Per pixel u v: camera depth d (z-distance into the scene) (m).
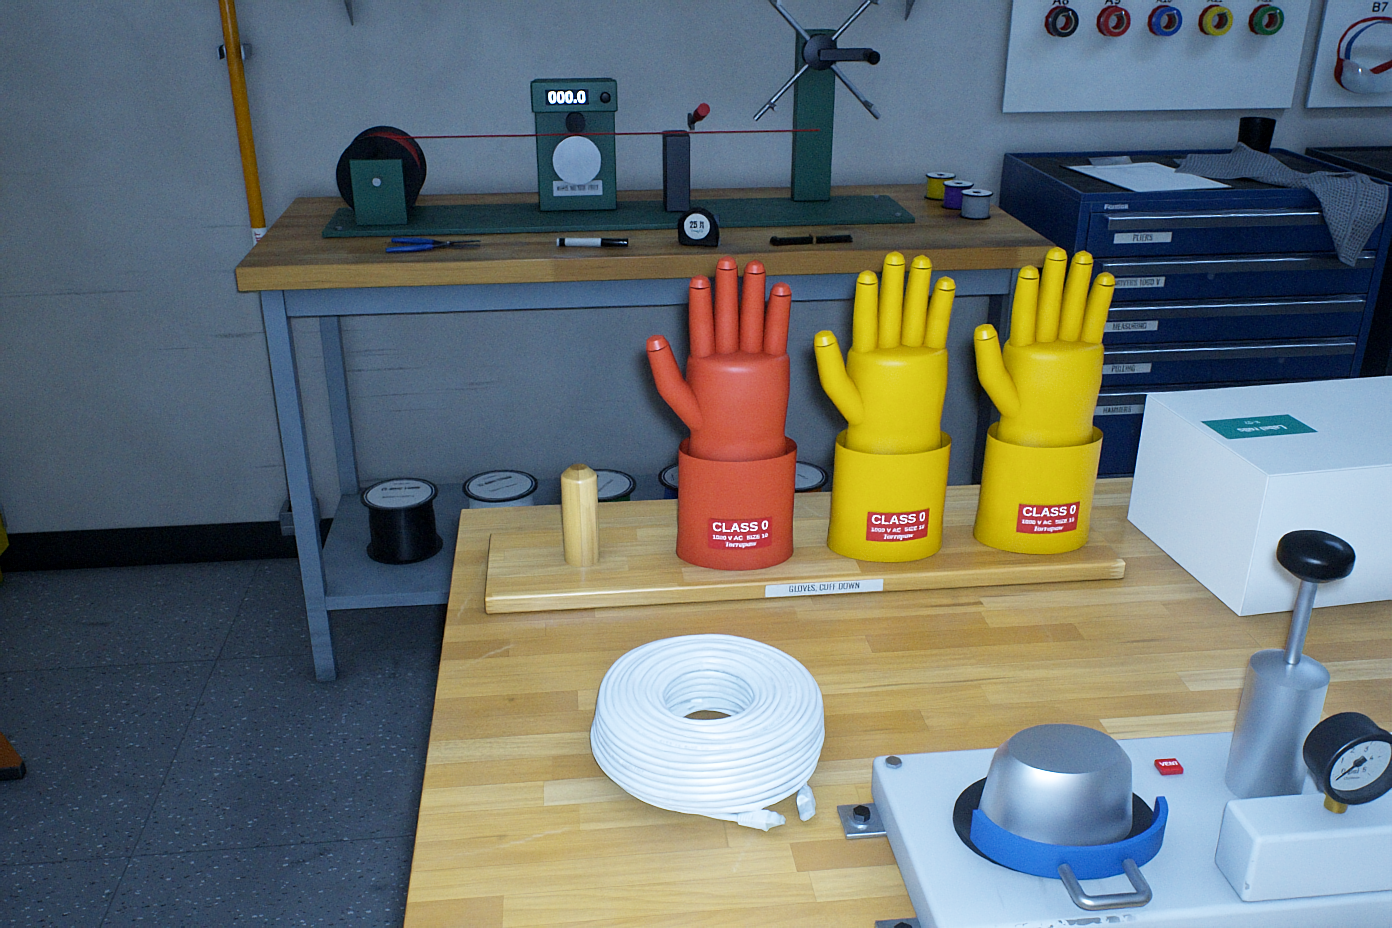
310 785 2.297
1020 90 2.827
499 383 2.989
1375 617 1.114
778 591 1.140
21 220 2.717
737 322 1.090
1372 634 1.088
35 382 2.864
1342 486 1.078
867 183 2.893
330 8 2.614
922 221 2.543
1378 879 0.746
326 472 3.032
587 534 1.150
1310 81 2.901
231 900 2.029
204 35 2.608
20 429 2.904
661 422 3.077
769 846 0.840
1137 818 0.805
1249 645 1.071
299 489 2.427
